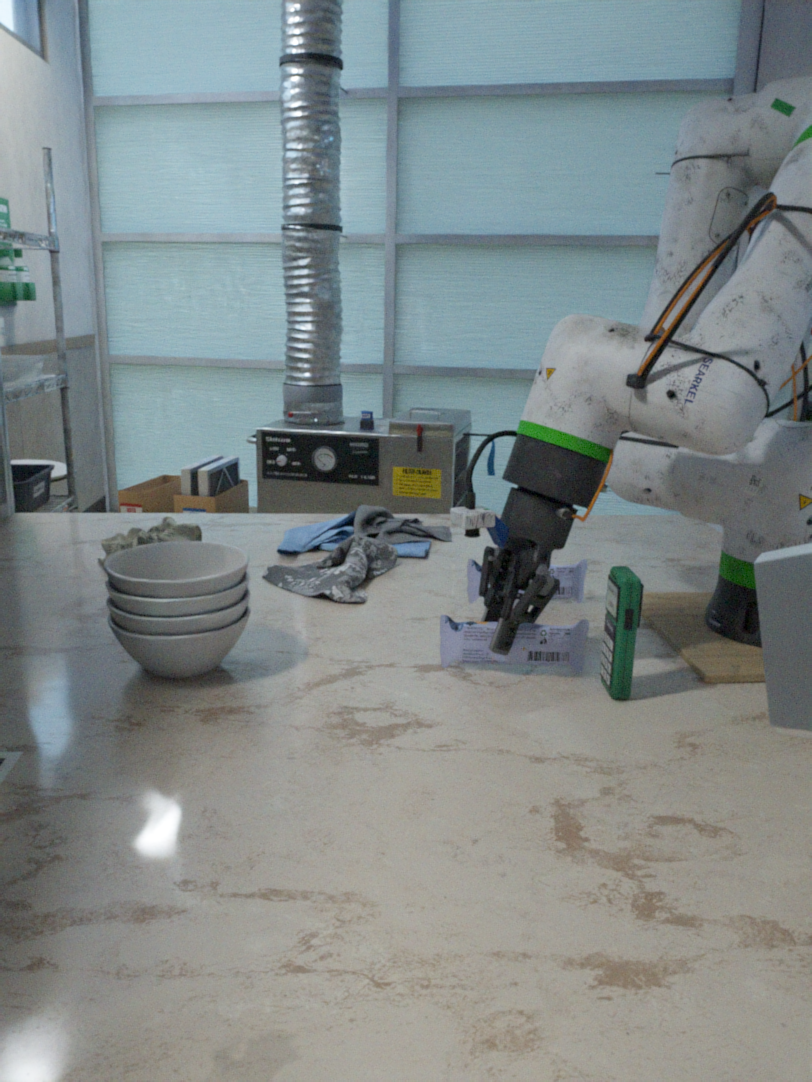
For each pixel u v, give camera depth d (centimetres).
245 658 100.1
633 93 383.0
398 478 366.9
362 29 400.1
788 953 56.1
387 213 416.7
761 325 84.5
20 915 58.1
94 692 90.8
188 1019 50.1
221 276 442.1
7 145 345.5
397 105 404.2
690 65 375.8
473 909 59.6
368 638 106.7
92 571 130.0
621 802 72.8
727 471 103.5
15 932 56.5
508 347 420.7
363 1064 47.3
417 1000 51.8
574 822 69.9
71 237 423.0
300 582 125.5
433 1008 51.2
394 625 111.1
